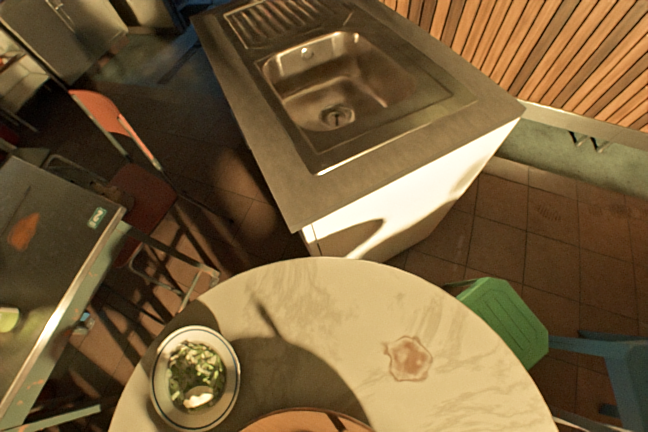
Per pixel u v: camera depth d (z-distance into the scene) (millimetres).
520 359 640
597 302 1041
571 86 1093
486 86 550
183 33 2484
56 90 2377
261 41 723
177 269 1347
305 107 777
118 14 2442
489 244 1226
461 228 1279
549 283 1109
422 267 1220
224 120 1791
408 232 959
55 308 533
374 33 674
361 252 856
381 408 399
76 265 577
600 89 1043
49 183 716
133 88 2150
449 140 493
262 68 653
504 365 402
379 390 412
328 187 475
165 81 2124
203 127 1788
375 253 981
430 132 506
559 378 940
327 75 801
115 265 900
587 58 975
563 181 1321
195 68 2143
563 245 1174
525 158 1411
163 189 1024
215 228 1428
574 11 857
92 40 2205
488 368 404
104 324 1252
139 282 1337
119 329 1233
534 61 1077
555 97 1184
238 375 425
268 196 1478
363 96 773
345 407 406
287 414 372
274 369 444
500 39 1062
